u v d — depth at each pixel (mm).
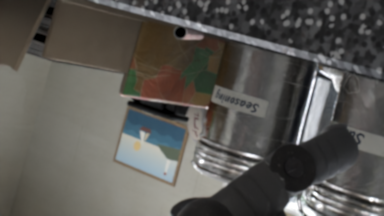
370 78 560
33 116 7657
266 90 608
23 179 7628
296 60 613
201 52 707
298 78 616
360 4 242
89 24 603
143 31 647
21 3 591
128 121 7038
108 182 7060
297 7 254
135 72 648
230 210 236
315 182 252
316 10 250
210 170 611
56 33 580
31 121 7649
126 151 6990
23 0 591
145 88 660
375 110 555
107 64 624
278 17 257
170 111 971
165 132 6800
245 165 605
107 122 7190
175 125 6757
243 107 608
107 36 619
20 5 590
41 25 606
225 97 617
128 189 6927
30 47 619
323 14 248
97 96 7310
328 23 247
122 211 6919
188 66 697
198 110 1054
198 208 234
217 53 724
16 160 7593
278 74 609
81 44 600
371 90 558
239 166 604
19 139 7578
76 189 7246
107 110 7215
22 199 7588
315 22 249
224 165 607
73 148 7354
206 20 272
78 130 7360
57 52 584
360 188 551
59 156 7430
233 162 605
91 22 604
